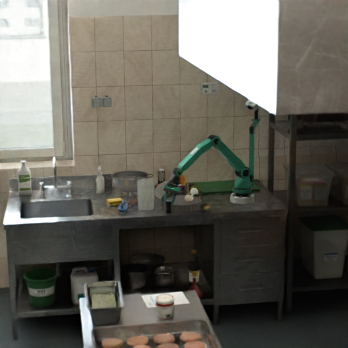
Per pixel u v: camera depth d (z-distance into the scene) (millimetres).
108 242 5357
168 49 5985
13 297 5345
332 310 5862
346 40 1893
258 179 6347
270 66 1936
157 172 6204
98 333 3462
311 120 5821
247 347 5294
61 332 5539
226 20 2400
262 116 6226
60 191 5964
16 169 6027
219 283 5557
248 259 5523
